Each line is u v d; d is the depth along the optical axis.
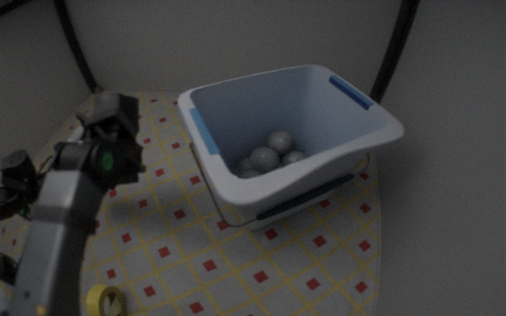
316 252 0.513
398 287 0.358
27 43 0.473
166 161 0.692
